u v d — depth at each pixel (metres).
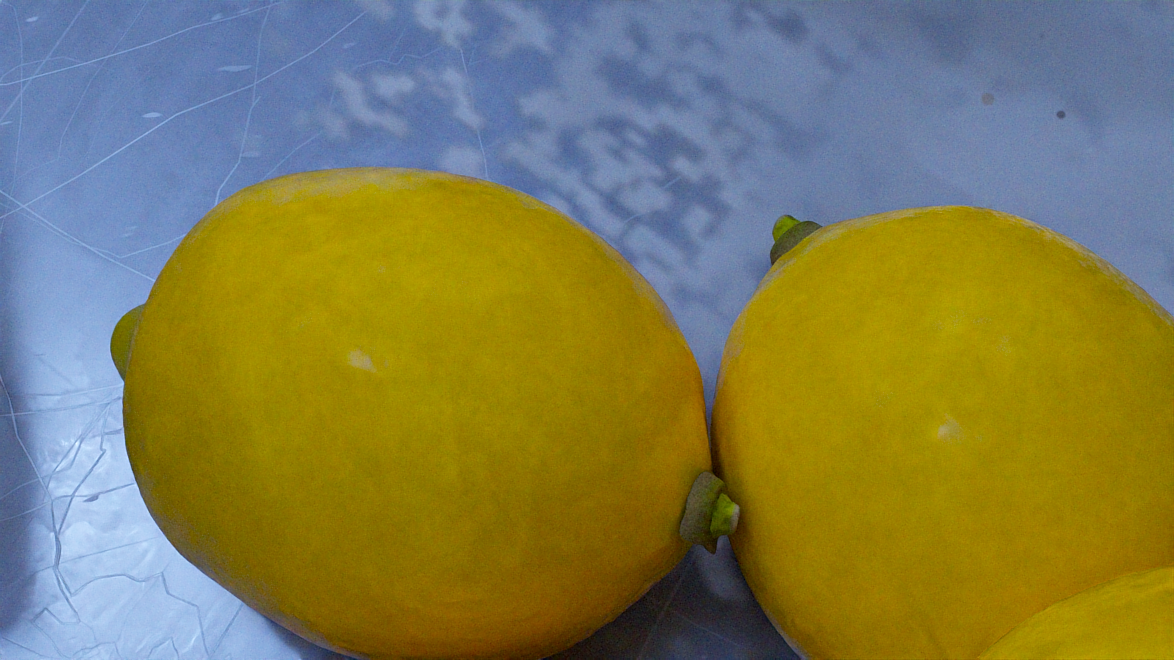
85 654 0.349
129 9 0.372
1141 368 0.297
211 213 0.322
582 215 0.361
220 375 0.302
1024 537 0.289
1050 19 0.364
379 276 0.299
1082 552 0.289
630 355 0.303
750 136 0.363
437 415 0.294
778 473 0.304
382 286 0.299
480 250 0.303
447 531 0.295
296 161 0.365
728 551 0.349
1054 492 0.289
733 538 0.317
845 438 0.297
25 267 0.363
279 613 0.312
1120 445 0.292
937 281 0.302
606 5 0.369
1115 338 0.299
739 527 0.313
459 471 0.294
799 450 0.301
